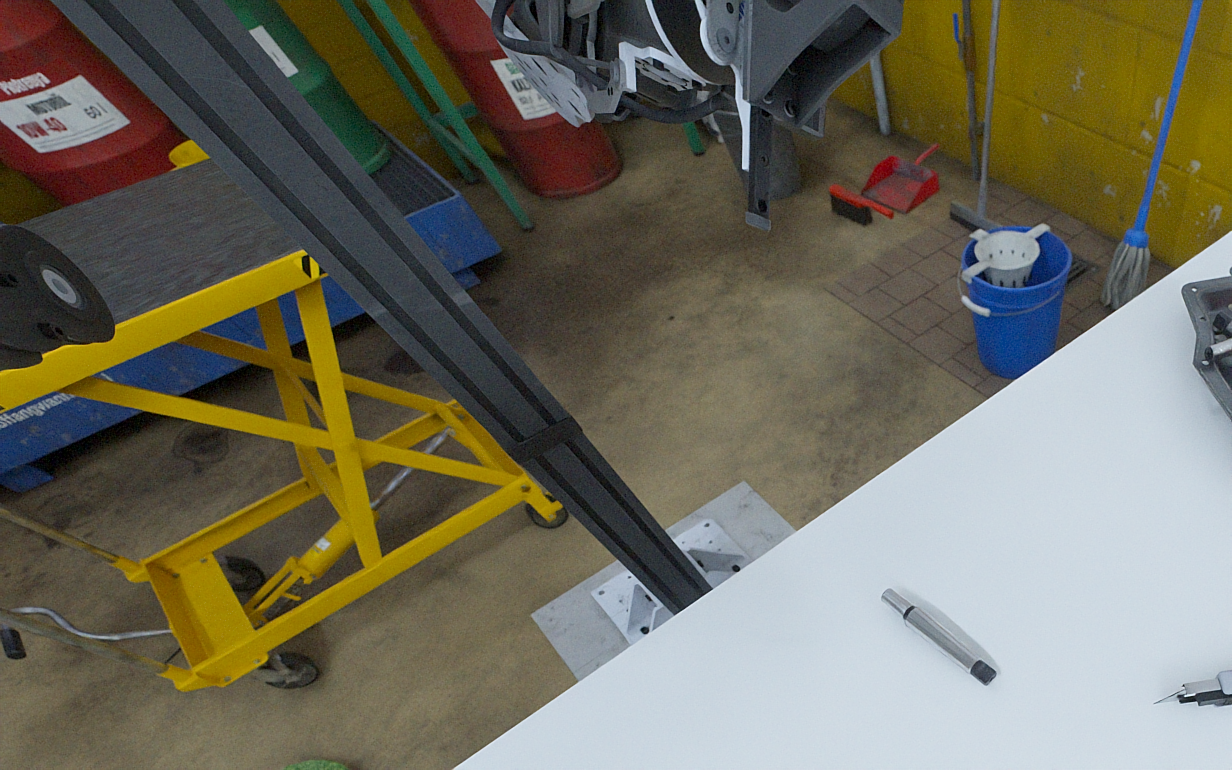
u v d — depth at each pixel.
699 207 2.132
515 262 1.994
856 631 0.436
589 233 2.066
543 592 1.400
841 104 2.468
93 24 0.274
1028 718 0.404
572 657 0.779
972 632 0.434
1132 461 0.507
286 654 1.251
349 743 1.237
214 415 0.982
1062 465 0.506
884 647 0.430
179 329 0.877
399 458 1.191
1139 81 1.646
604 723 0.406
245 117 0.316
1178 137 1.670
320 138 0.336
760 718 0.406
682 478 1.554
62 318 0.340
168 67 0.297
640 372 1.741
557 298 1.904
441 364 0.441
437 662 1.320
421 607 1.385
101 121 1.473
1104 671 0.419
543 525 1.455
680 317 1.853
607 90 0.338
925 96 2.168
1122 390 0.546
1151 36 1.556
